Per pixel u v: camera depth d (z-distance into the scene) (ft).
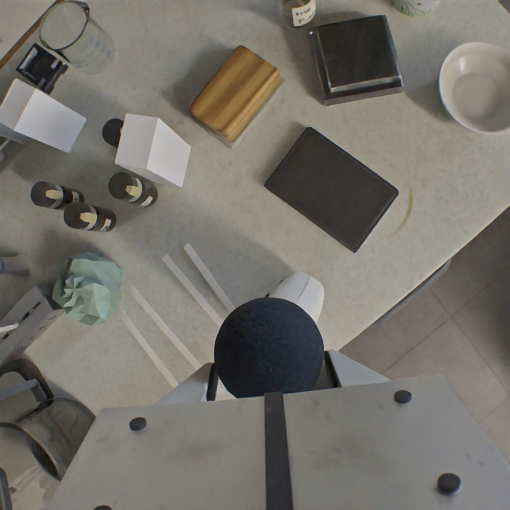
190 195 1.373
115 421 0.480
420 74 1.269
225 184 1.358
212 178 1.363
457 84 1.241
